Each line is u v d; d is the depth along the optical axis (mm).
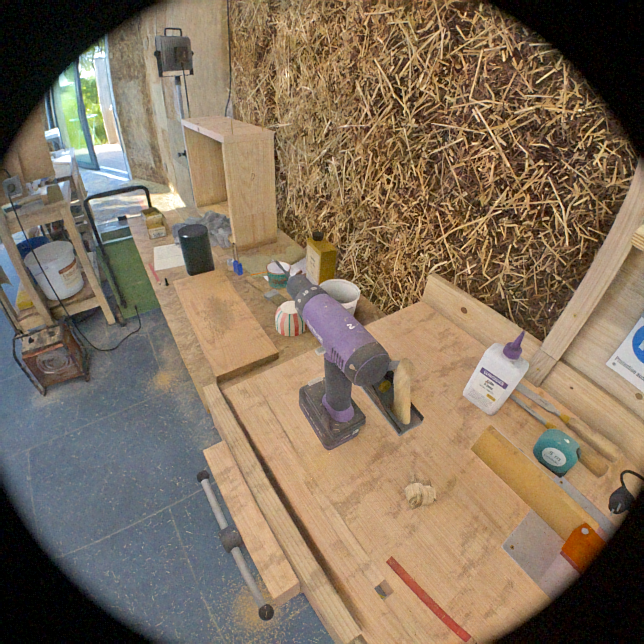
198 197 1603
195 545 1120
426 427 593
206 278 1122
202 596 990
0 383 1579
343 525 456
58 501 1165
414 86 741
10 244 1367
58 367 1575
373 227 1014
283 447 549
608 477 509
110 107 6083
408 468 530
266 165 1184
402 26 703
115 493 1233
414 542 440
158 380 1710
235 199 1190
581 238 558
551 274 628
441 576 404
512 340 702
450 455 550
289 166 1342
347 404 502
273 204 1300
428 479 487
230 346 873
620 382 531
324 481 507
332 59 935
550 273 625
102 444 1395
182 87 2163
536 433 587
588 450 524
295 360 705
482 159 671
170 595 977
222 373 799
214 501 544
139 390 1649
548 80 492
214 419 617
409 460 541
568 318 571
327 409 520
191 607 957
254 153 1129
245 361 834
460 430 590
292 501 480
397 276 1034
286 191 1468
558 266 616
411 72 721
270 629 930
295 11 1005
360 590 390
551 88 483
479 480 515
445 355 742
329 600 343
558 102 480
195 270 1151
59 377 1571
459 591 388
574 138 485
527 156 584
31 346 1434
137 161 4144
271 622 948
